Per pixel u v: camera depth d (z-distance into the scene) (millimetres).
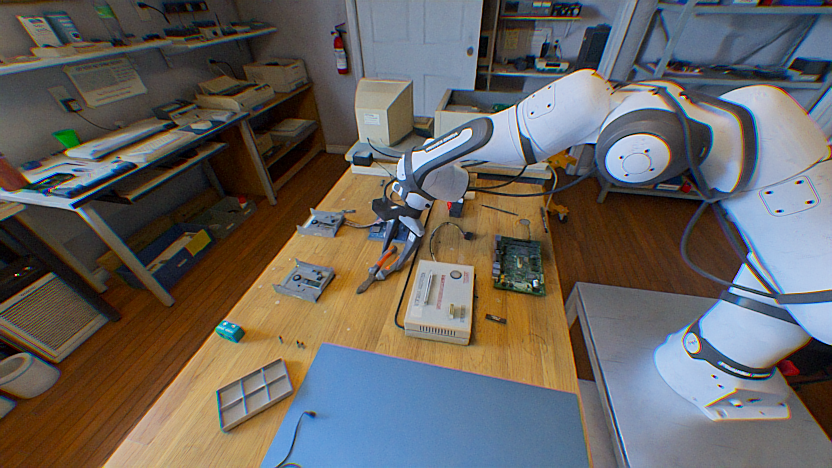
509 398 604
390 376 639
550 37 2833
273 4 2457
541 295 804
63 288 1428
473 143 532
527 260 877
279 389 619
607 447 909
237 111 2113
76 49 1461
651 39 2111
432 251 938
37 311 1366
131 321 1631
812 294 373
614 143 390
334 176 2843
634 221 2282
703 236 2143
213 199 2367
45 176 1364
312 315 760
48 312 1386
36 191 1242
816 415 1258
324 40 2551
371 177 1298
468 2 2209
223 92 2199
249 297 805
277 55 2711
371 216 1081
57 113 1559
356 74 2659
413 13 2322
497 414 581
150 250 1897
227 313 1667
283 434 558
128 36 1700
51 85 1525
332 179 2800
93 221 1294
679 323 742
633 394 615
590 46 2464
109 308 1574
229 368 656
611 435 593
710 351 548
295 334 719
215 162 2410
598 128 463
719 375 552
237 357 676
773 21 1931
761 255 423
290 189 2668
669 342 665
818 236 368
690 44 2085
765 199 378
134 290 1796
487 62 2740
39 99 1490
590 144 513
